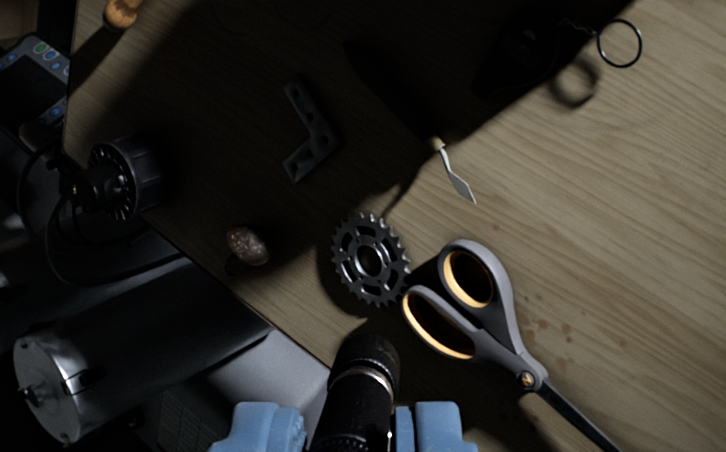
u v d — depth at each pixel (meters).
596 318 0.534
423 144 0.580
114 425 1.931
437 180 0.582
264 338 1.554
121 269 1.313
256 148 0.682
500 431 0.611
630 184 0.493
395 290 0.629
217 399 1.510
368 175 0.619
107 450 1.866
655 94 0.466
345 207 0.642
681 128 0.462
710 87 0.443
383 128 0.597
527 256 0.554
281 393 1.502
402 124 0.586
